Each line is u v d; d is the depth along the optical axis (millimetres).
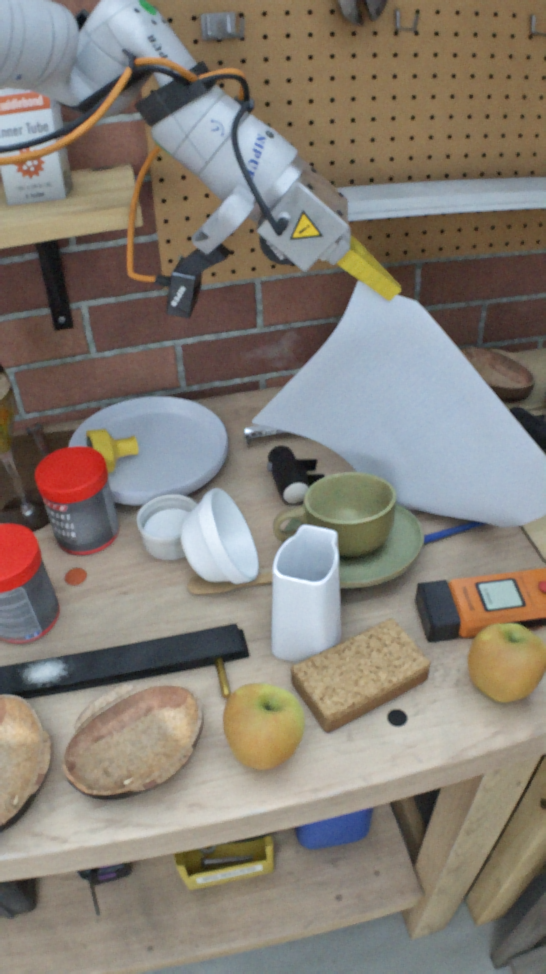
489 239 924
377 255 901
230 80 721
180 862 1018
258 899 1031
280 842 1108
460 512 757
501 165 859
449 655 651
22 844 510
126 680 633
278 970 1136
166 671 639
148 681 636
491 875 1073
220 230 546
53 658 638
